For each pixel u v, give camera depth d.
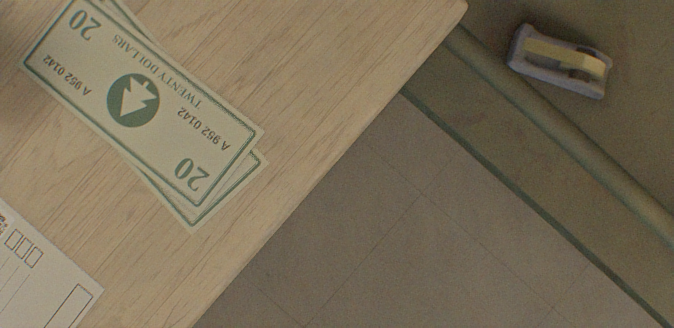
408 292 1.427
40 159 0.522
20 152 0.522
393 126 1.449
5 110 0.524
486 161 1.204
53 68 0.525
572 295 1.426
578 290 1.427
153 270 0.516
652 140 1.190
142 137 0.521
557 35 1.202
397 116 1.451
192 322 0.518
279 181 0.521
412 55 0.527
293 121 0.524
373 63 0.527
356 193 1.440
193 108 0.523
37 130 0.523
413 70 0.530
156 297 0.515
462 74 1.198
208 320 1.423
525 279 1.429
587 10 1.205
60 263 0.516
